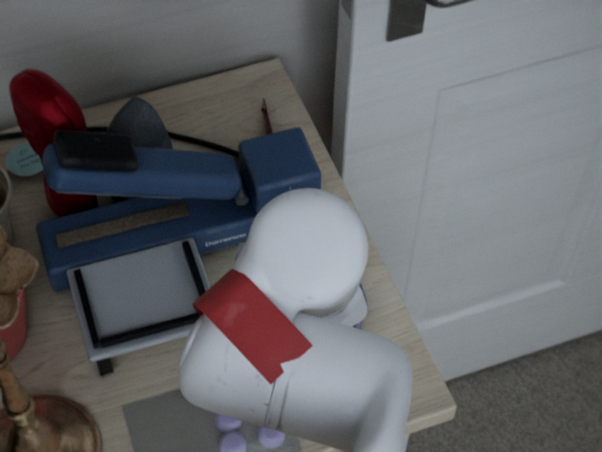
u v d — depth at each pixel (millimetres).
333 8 1332
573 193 1575
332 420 654
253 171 1117
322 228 665
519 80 1324
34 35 1207
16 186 1227
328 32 1362
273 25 1320
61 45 1231
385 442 610
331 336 666
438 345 1817
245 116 1282
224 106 1292
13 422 974
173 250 1118
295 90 1305
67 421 1044
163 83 1334
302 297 665
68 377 1088
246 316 660
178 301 1083
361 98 1241
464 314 1764
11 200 1216
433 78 1257
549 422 1903
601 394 1933
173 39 1282
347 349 660
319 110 1475
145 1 1222
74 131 1031
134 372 1090
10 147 1260
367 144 1313
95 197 1183
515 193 1521
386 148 1333
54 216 1202
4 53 1213
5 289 804
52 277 1114
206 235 1137
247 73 1322
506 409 1919
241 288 665
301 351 655
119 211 1150
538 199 1555
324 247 664
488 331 1840
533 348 1960
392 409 628
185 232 1133
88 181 1031
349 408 650
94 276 1101
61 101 1054
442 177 1433
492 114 1354
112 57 1272
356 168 1344
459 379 1954
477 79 1288
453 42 1218
